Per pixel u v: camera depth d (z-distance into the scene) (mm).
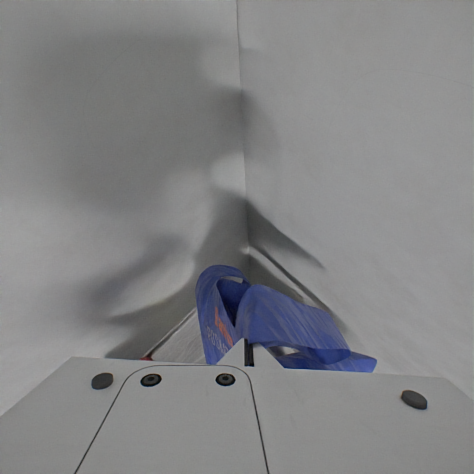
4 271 262
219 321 353
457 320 329
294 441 62
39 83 183
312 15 208
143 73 229
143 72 228
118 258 383
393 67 190
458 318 325
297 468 56
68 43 180
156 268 488
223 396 76
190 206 429
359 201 312
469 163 197
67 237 290
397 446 62
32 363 405
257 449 60
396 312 426
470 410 75
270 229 592
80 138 227
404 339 471
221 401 74
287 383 83
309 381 84
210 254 637
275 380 84
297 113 290
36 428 64
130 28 200
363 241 361
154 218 381
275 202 481
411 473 56
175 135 303
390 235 312
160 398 75
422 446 63
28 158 209
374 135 238
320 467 56
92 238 318
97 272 369
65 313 379
